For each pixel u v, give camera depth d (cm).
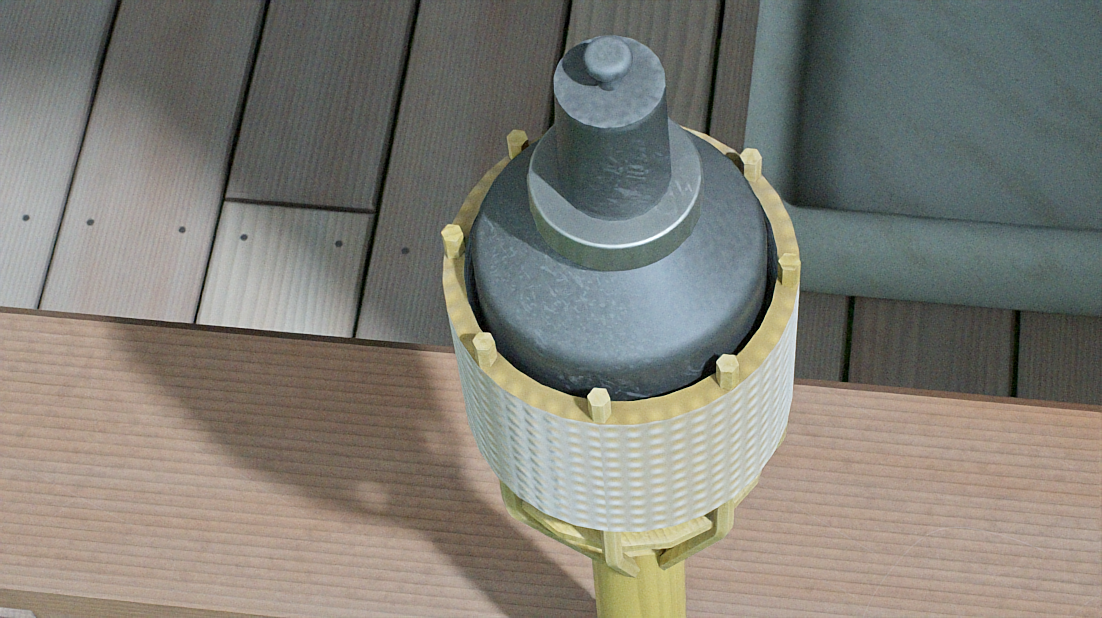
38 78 229.9
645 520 70.7
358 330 215.0
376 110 226.1
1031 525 99.2
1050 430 101.3
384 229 219.8
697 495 70.2
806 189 215.9
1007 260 205.9
